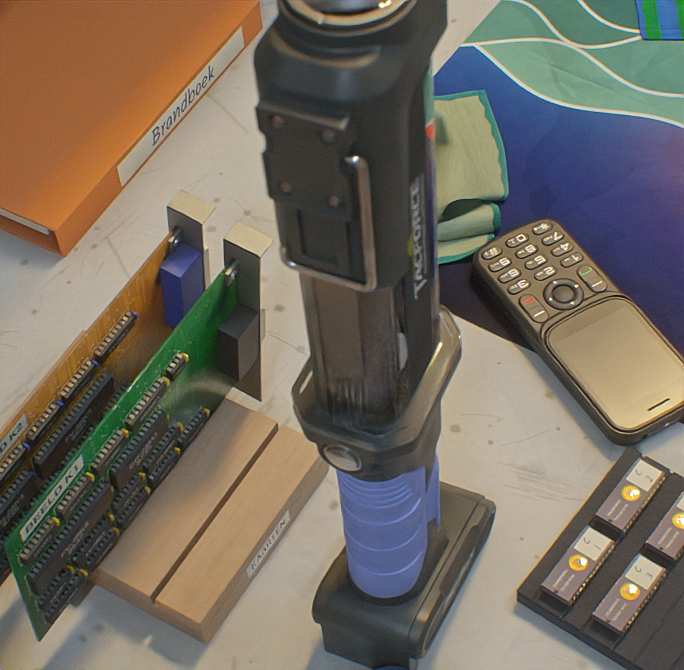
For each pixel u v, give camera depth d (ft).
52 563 1.985
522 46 2.878
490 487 2.302
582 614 2.126
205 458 2.285
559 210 2.622
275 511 2.221
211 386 2.273
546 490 2.291
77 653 2.181
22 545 1.905
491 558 2.228
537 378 2.417
